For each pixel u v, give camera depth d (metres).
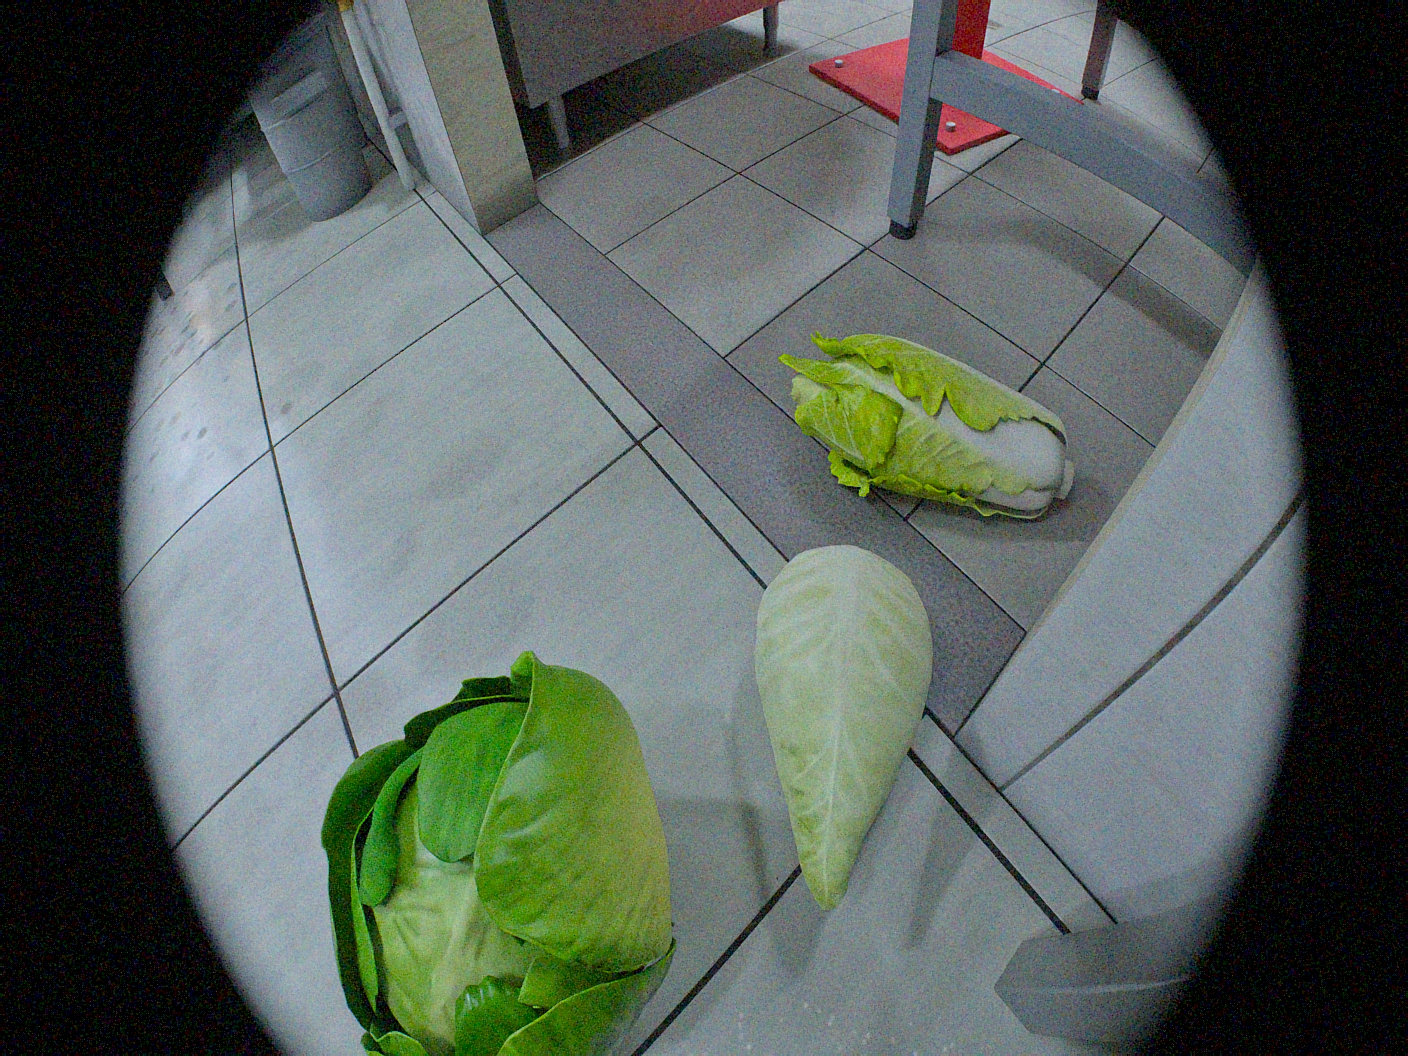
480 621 0.533
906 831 0.411
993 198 0.836
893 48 1.165
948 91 0.612
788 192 0.879
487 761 0.275
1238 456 0.167
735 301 0.744
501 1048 0.219
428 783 0.264
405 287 0.848
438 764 0.273
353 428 0.692
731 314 0.731
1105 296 0.701
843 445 0.527
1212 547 0.191
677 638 0.507
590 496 0.598
